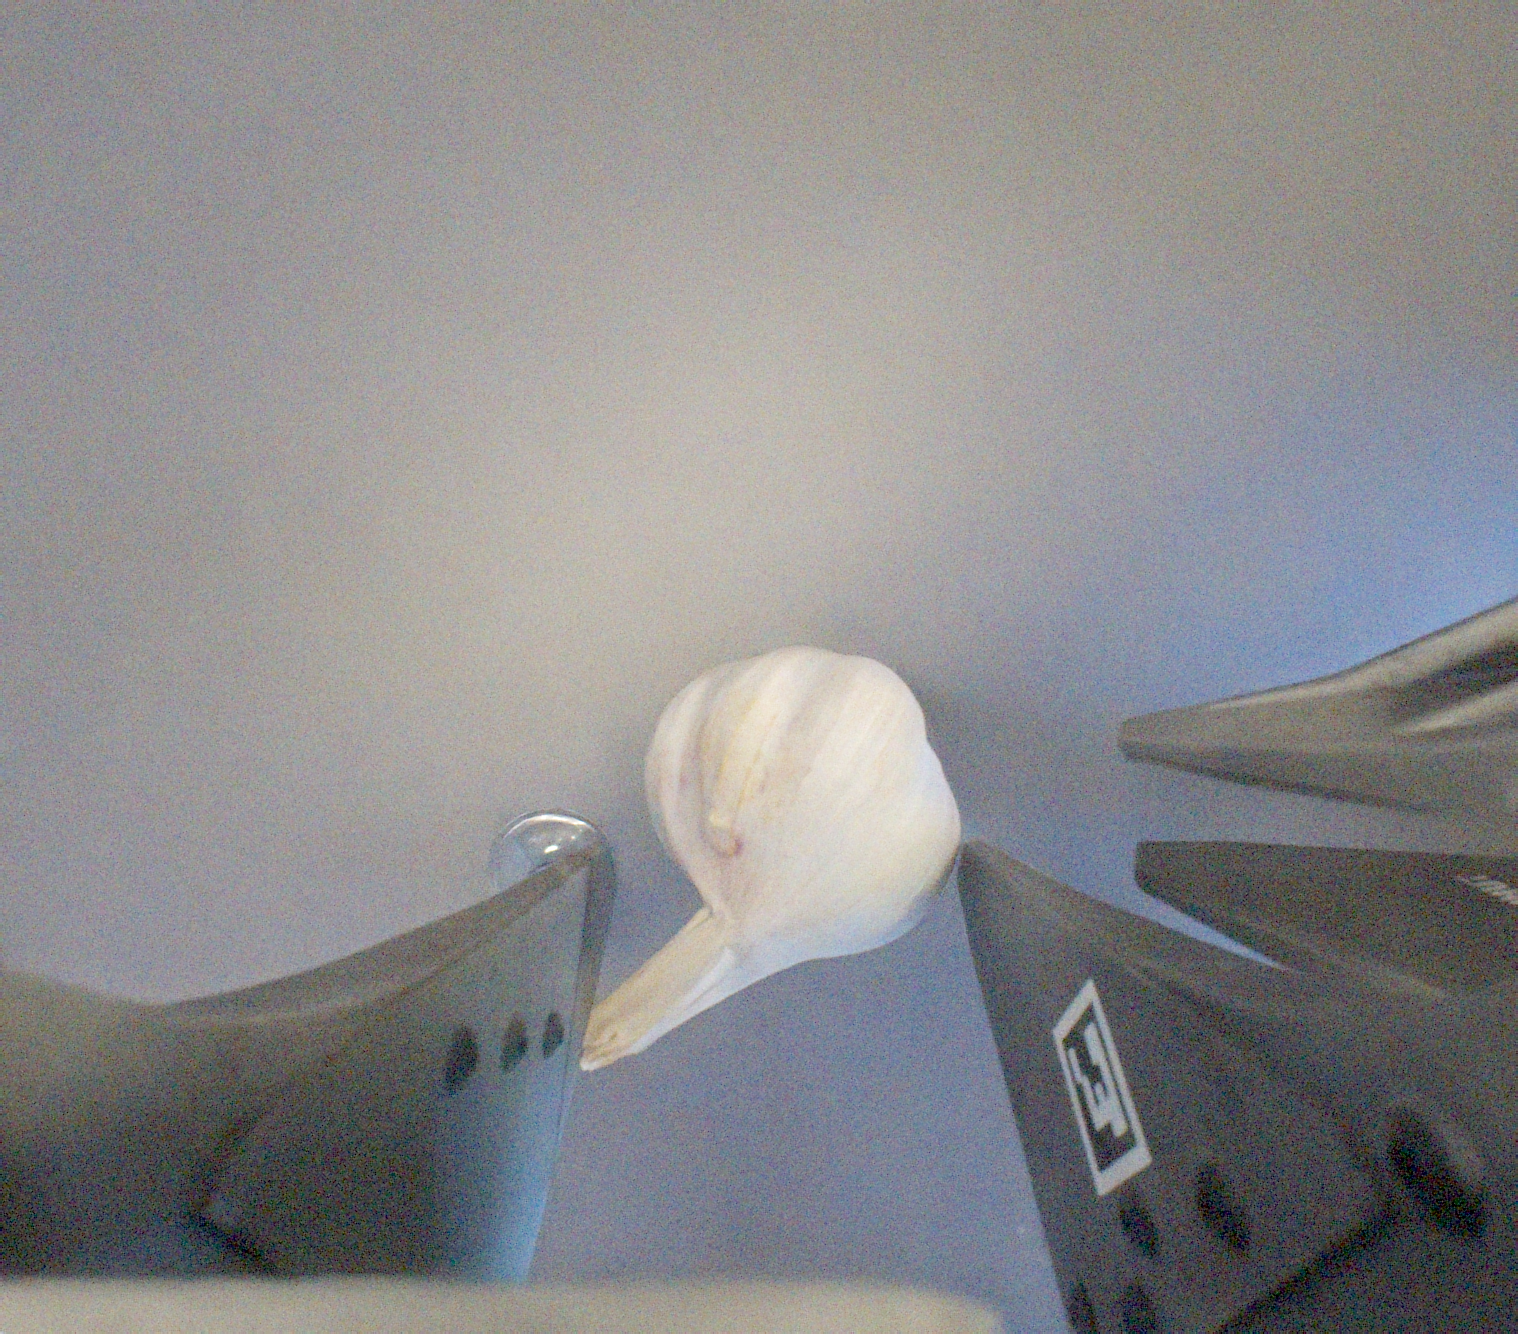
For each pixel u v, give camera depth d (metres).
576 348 0.384
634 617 0.398
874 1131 0.435
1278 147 0.412
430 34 0.366
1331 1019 0.050
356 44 0.363
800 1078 0.428
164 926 0.387
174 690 0.379
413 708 0.391
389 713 0.390
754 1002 0.422
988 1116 0.441
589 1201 0.422
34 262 0.357
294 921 0.393
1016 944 0.109
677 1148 0.424
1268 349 0.421
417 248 0.373
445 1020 0.076
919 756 0.119
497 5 0.368
